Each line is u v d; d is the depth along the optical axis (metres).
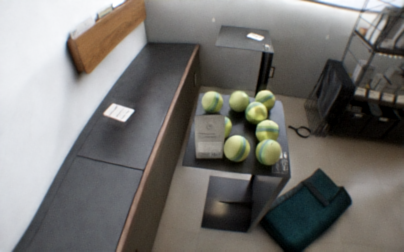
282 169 0.623
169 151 1.241
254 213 1.095
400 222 1.031
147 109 1.183
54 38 0.770
